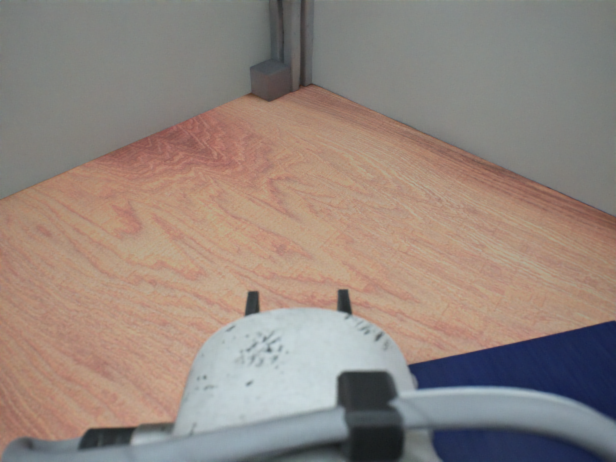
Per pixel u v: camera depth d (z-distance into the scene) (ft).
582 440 0.224
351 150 1.478
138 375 0.867
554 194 1.315
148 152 1.453
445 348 0.921
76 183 1.324
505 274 1.076
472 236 1.175
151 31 1.339
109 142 1.427
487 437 0.753
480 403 0.239
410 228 1.195
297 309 0.440
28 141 1.236
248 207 1.251
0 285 1.030
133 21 1.282
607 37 1.037
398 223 1.209
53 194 1.283
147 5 1.289
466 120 1.421
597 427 0.221
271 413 0.323
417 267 1.089
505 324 0.967
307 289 1.033
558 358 0.868
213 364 0.395
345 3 1.523
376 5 1.439
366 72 1.616
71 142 1.332
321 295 1.020
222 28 1.525
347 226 1.197
